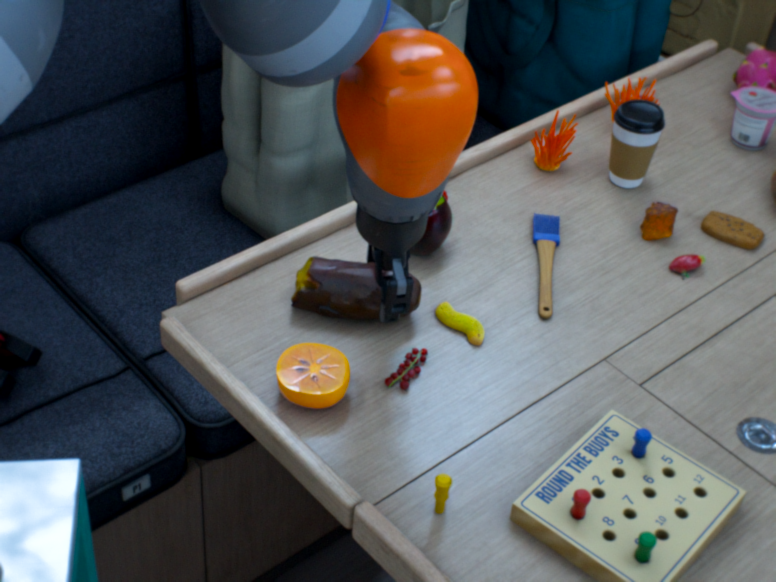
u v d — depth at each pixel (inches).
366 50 39.19
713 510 46.38
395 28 44.59
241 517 71.69
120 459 61.76
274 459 70.77
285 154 70.63
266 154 71.43
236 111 71.69
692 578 45.07
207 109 81.92
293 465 48.05
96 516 61.63
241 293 55.62
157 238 74.21
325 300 53.87
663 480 47.36
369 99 42.39
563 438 50.00
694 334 55.44
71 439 61.87
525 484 47.99
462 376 52.40
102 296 70.47
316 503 76.62
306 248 58.42
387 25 44.95
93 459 61.28
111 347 67.96
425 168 44.46
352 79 43.26
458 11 75.11
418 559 43.84
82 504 44.22
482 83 86.38
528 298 56.62
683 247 60.35
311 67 38.27
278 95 68.27
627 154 62.23
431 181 45.60
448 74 42.12
